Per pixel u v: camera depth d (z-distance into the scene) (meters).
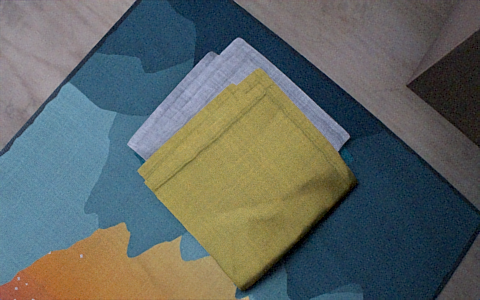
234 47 0.426
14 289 0.401
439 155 0.413
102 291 0.400
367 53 0.427
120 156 0.415
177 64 0.426
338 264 0.401
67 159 0.415
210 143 0.402
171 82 0.424
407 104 0.420
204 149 0.402
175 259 0.403
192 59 0.426
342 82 0.423
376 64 0.425
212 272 0.401
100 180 0.412
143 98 0.422
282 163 0.400
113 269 0.402
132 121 0.419
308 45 0.428
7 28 0.433
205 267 0.402
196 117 0.408
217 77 0.416
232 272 0.393
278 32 0.430
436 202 0.407
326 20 0.431
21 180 0.413
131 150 0.416
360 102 0.420
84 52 0.429
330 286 0.398
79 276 0.402
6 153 0.416
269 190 0.396
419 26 0.430
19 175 0.414
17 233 0.407
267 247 0.392
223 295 0.398
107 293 0.400
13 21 0.434
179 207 0.398
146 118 0.419
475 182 0.409
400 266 0.400
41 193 0.411
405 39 0.428
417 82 0.407
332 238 0.404
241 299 0.398
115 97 0.422
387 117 0.418
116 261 0.403
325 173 0.400
